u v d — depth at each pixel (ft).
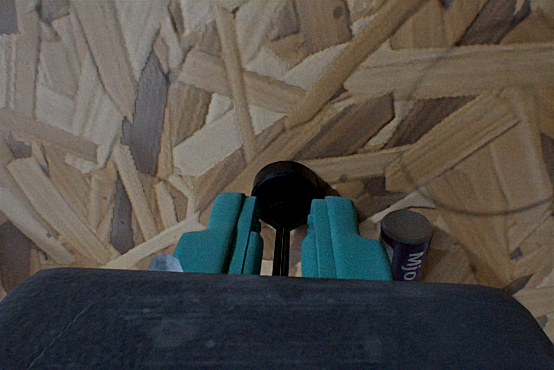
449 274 0.512
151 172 0.454
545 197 0.448
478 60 0.375
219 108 0.411
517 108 0.397
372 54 0.377
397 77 0.387
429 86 0.390
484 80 0.384
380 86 0.392
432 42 0.369
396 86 0.391
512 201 0.452
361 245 0.309
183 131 0.426
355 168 0.440
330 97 0.400
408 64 0.380
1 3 0.368
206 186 0.460
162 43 0.380
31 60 0.394
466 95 0.393
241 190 0.461
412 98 0.397
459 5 0.352
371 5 0.355
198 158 0.442
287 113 0.410
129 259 0.523
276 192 0.431
